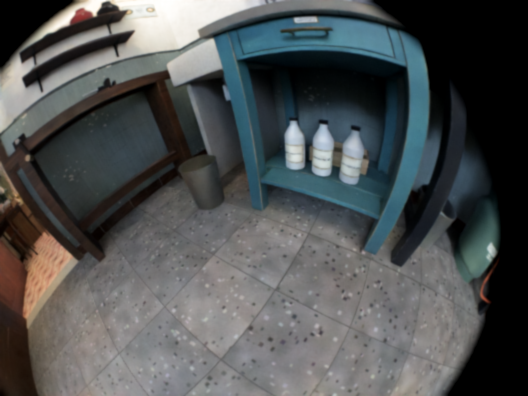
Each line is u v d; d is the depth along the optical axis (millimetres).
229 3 308
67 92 452
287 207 816
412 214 385
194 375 404
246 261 663
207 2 321
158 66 785
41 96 319
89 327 572
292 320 466
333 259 565
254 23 205
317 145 544
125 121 865
